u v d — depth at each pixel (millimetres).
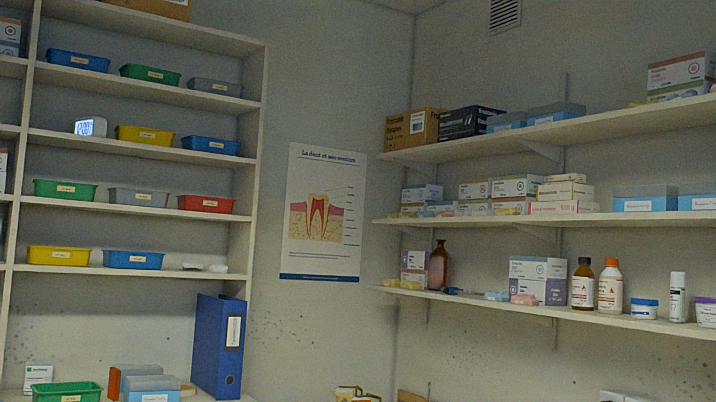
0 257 2080
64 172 2183
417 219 2363
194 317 2386
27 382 2012
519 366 2189
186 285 2375
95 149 2184
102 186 2241
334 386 2664
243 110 2375
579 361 1981
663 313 1760
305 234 2620
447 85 2679
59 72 1999
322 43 2690
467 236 2480
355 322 2724
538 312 1827
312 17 2670
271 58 2573
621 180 1915
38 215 2139
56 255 1990
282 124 2587
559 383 2038
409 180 2846
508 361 2234
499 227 2336
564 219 1779
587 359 1957
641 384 1796
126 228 2276
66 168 2186
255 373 2496
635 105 1662
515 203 2116
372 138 2796
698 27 1753
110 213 2252
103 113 2251
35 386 1930
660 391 1746
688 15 1782
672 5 1827
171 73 2189
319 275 2646
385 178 2822
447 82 2681
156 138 2153
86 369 2196
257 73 2363
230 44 2333
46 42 2168
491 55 2463
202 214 2188
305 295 2613
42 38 2163
